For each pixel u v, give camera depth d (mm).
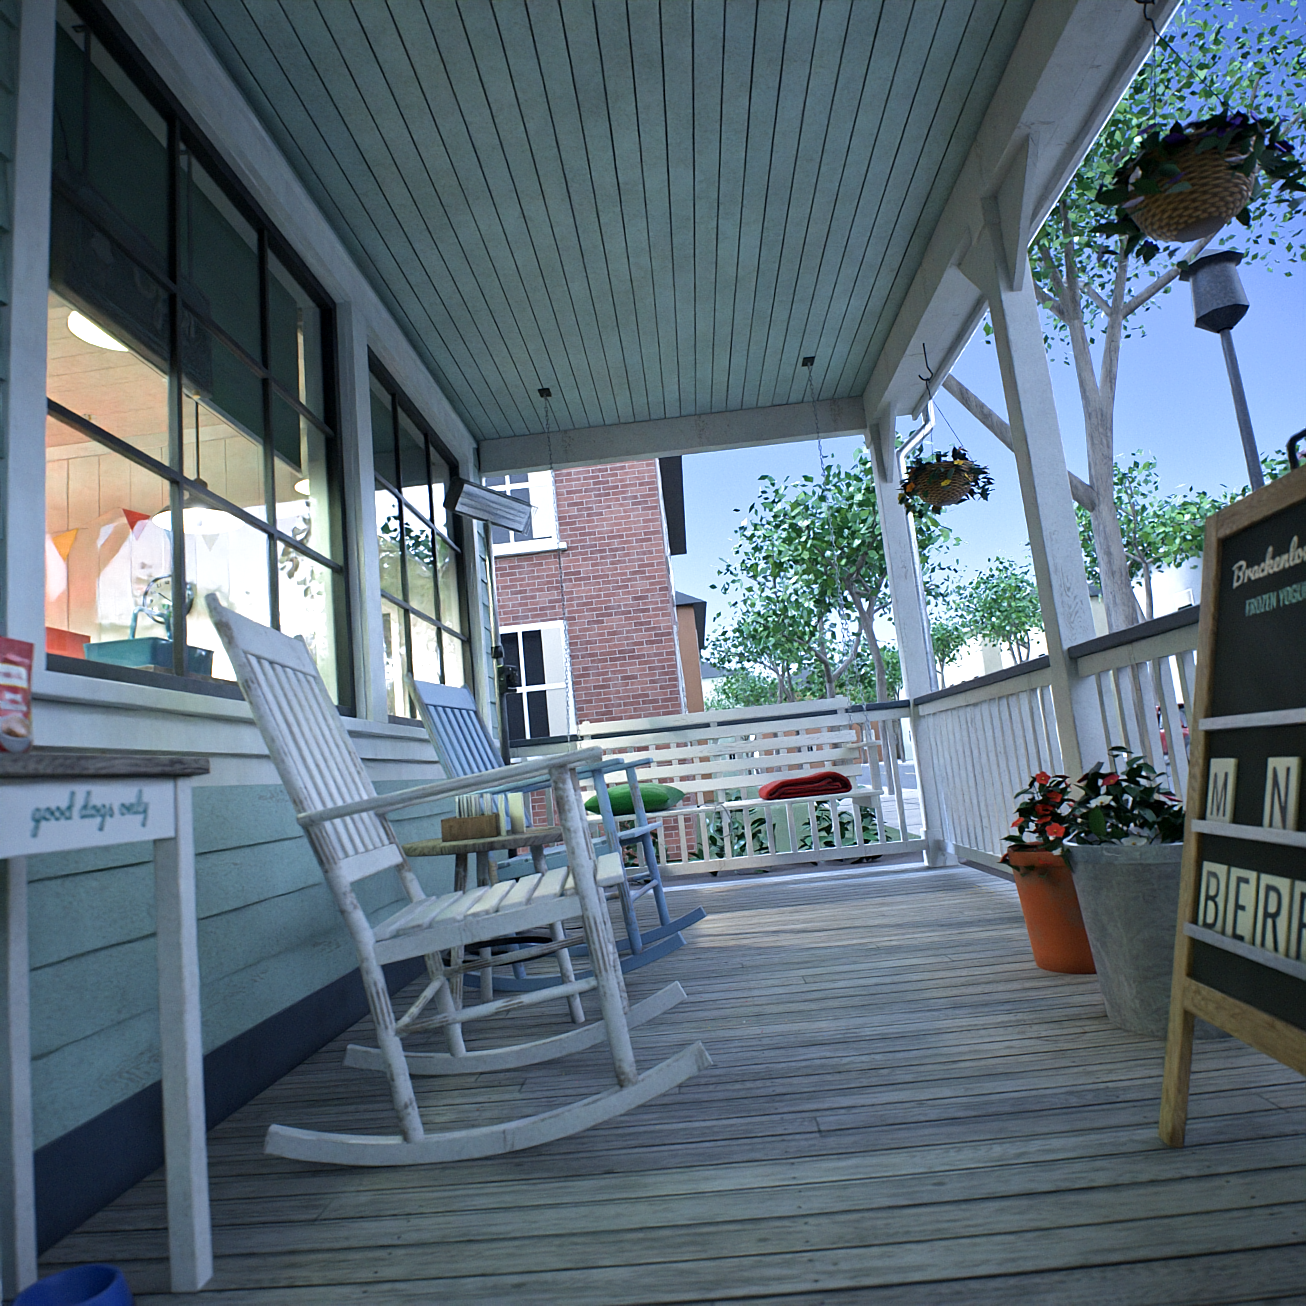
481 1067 2102
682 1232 1267
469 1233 1323
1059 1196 1251
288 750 1755
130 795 1217
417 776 3629
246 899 2132
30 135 1613
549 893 1698
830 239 3648
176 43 2180
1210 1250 1074
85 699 1575
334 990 2551
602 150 2991
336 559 3138
